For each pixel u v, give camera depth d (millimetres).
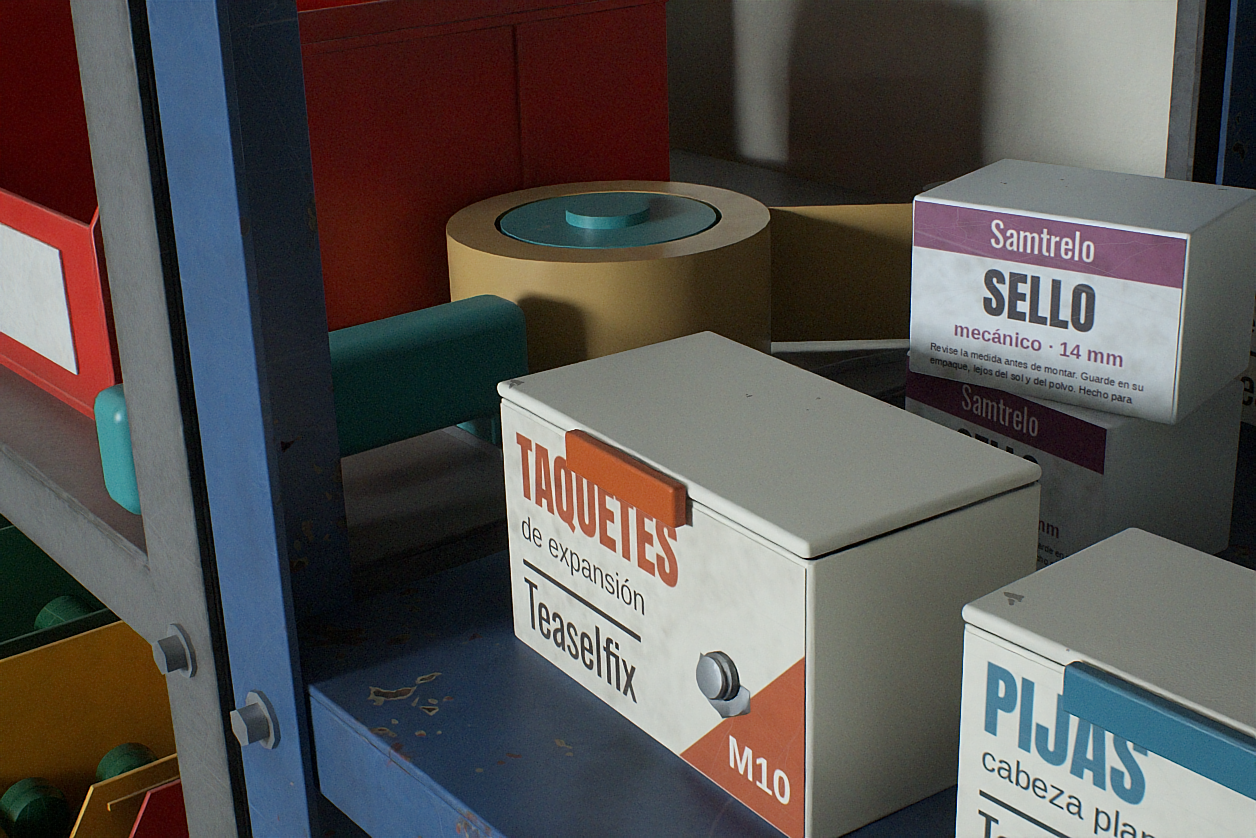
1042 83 768
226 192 368
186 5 362
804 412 379
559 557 399
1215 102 647
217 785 466
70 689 927
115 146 412
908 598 337
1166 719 279
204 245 384
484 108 620
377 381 503
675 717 371
